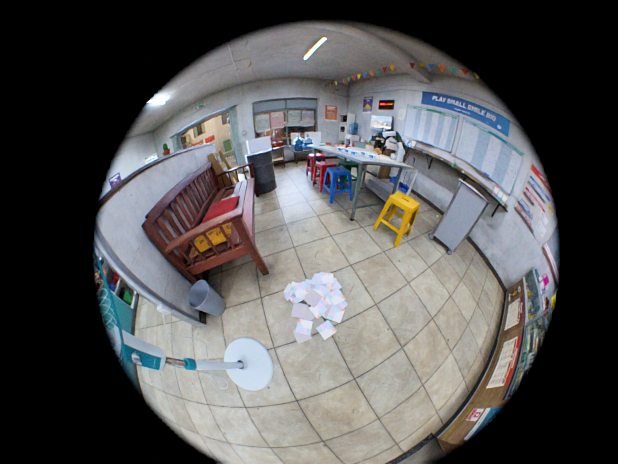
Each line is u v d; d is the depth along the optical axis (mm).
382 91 1398
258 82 1143
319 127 3028
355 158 969
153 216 312
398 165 1064
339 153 1137
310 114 2659
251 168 1590
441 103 645
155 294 304
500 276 893
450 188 1550
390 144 2303
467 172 1080
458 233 1056
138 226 205
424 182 2033
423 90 688
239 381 483
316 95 2081
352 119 2719
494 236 962
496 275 978
